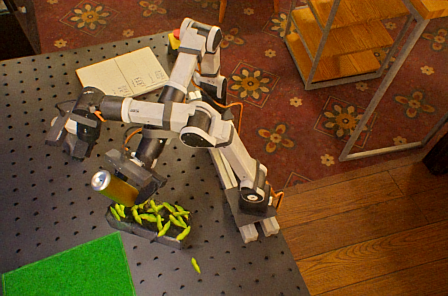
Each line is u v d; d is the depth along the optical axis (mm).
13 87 1470
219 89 1240
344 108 2436
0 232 1171
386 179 2169
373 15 2174
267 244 1167
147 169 964
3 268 1116
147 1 2944
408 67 2633
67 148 1265
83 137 979
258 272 1122
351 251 1942
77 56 1568
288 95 2485
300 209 2054
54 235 1167
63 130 977
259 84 2530
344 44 2372
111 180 913
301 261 1906
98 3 2909
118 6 2901
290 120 2376
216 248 1156
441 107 2454
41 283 1091
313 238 1970
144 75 1506
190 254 1144
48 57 1563
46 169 1287
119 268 1114
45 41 2676
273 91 2500
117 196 947
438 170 2154
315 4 2220
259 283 1106
